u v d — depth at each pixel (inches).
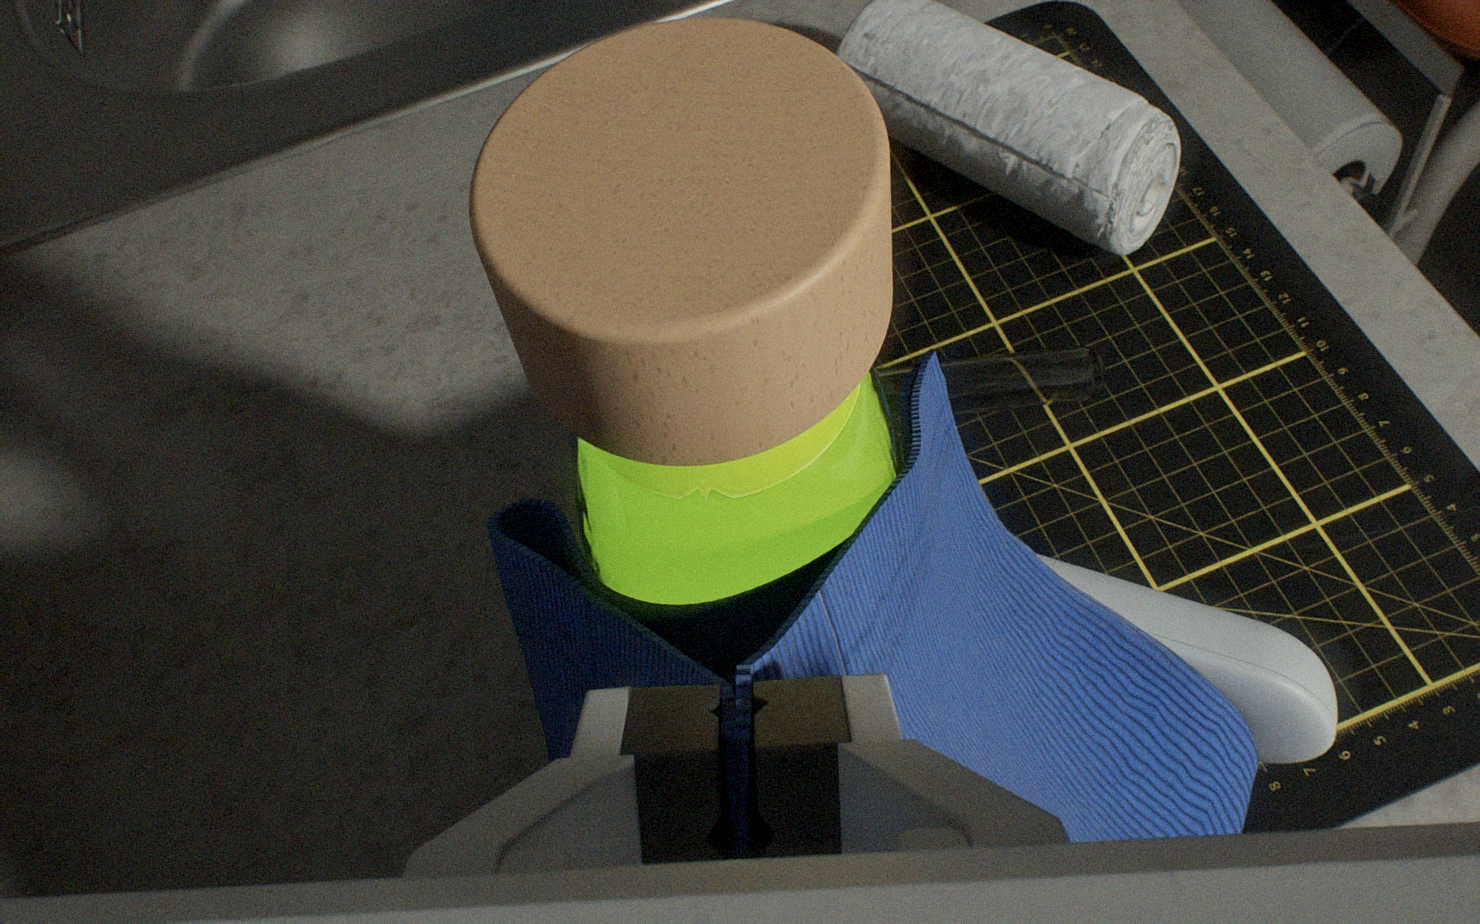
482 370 16.60
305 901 3.32
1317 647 12.91
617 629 7.57
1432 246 59.13
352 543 15.35
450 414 16.26
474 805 13.30
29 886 13.46
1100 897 3.10
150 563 15.58
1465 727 12.28
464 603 14.67
